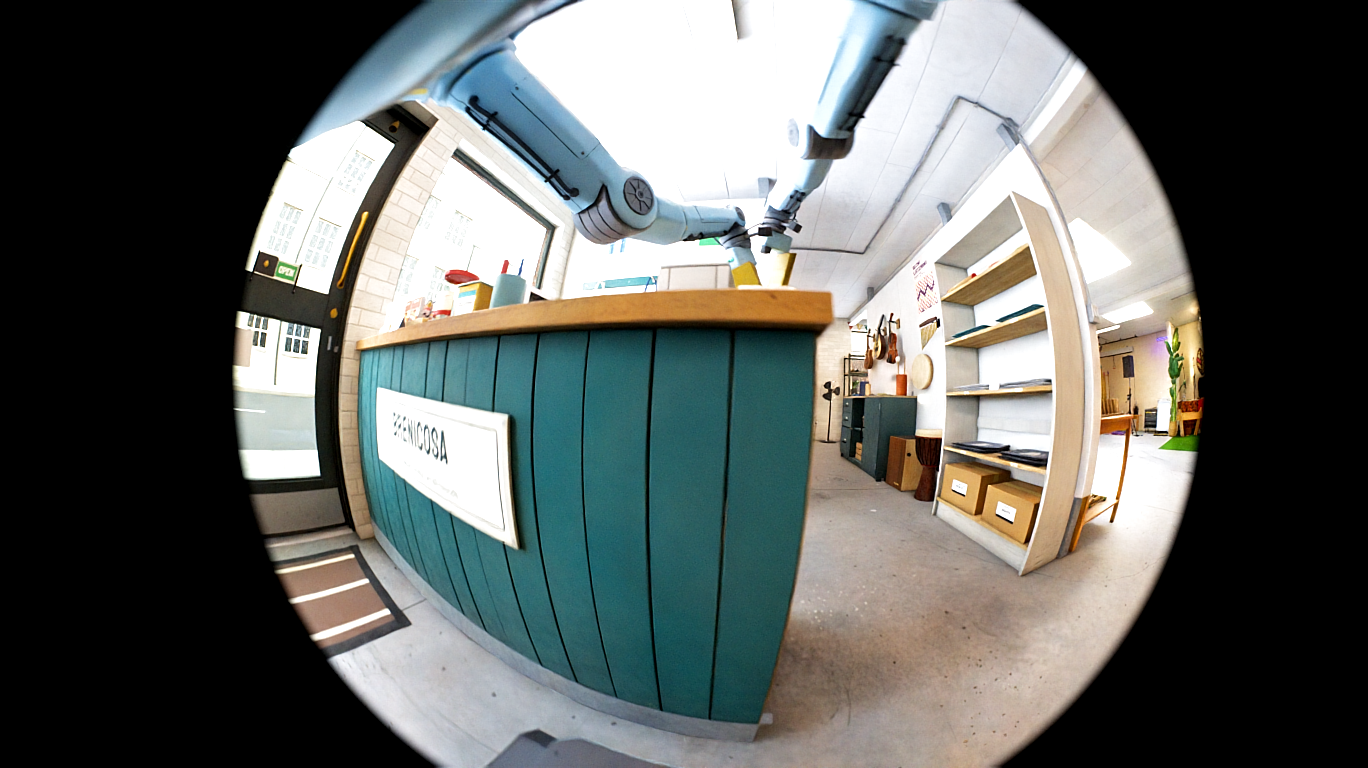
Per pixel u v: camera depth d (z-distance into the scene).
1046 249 0.652
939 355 2.050
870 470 2.576
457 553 0.386
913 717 0.219
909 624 0.595
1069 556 0.462
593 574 0.333
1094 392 0.521
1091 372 0.538
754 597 0.302
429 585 0.409
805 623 0.717
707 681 0.294
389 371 0.472
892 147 1.332
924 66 0.602
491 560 0.366
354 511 0.443
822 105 0.257
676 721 0.286
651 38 0.711
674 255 1.958
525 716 0.213
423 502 0.412
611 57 0.800
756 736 0.280
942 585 0.751
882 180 1.698
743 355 0.329
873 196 1.922
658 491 0.330
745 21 0.614
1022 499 0.741
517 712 0.214
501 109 0.152
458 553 0.386
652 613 0.326
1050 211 0.623
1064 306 0.627
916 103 0.890
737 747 0.247
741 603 0.304
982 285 1.205
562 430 0.357
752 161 1.751
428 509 0.407
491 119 0.153
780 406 0.318
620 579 0.327
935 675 0.331
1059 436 0.606
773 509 0.310
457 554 0.386
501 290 0.440
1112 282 1.163
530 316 0.347
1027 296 0.974
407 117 0.401
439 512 0.400
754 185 2.037
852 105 0.237
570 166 0.248
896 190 1.766
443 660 0.241
